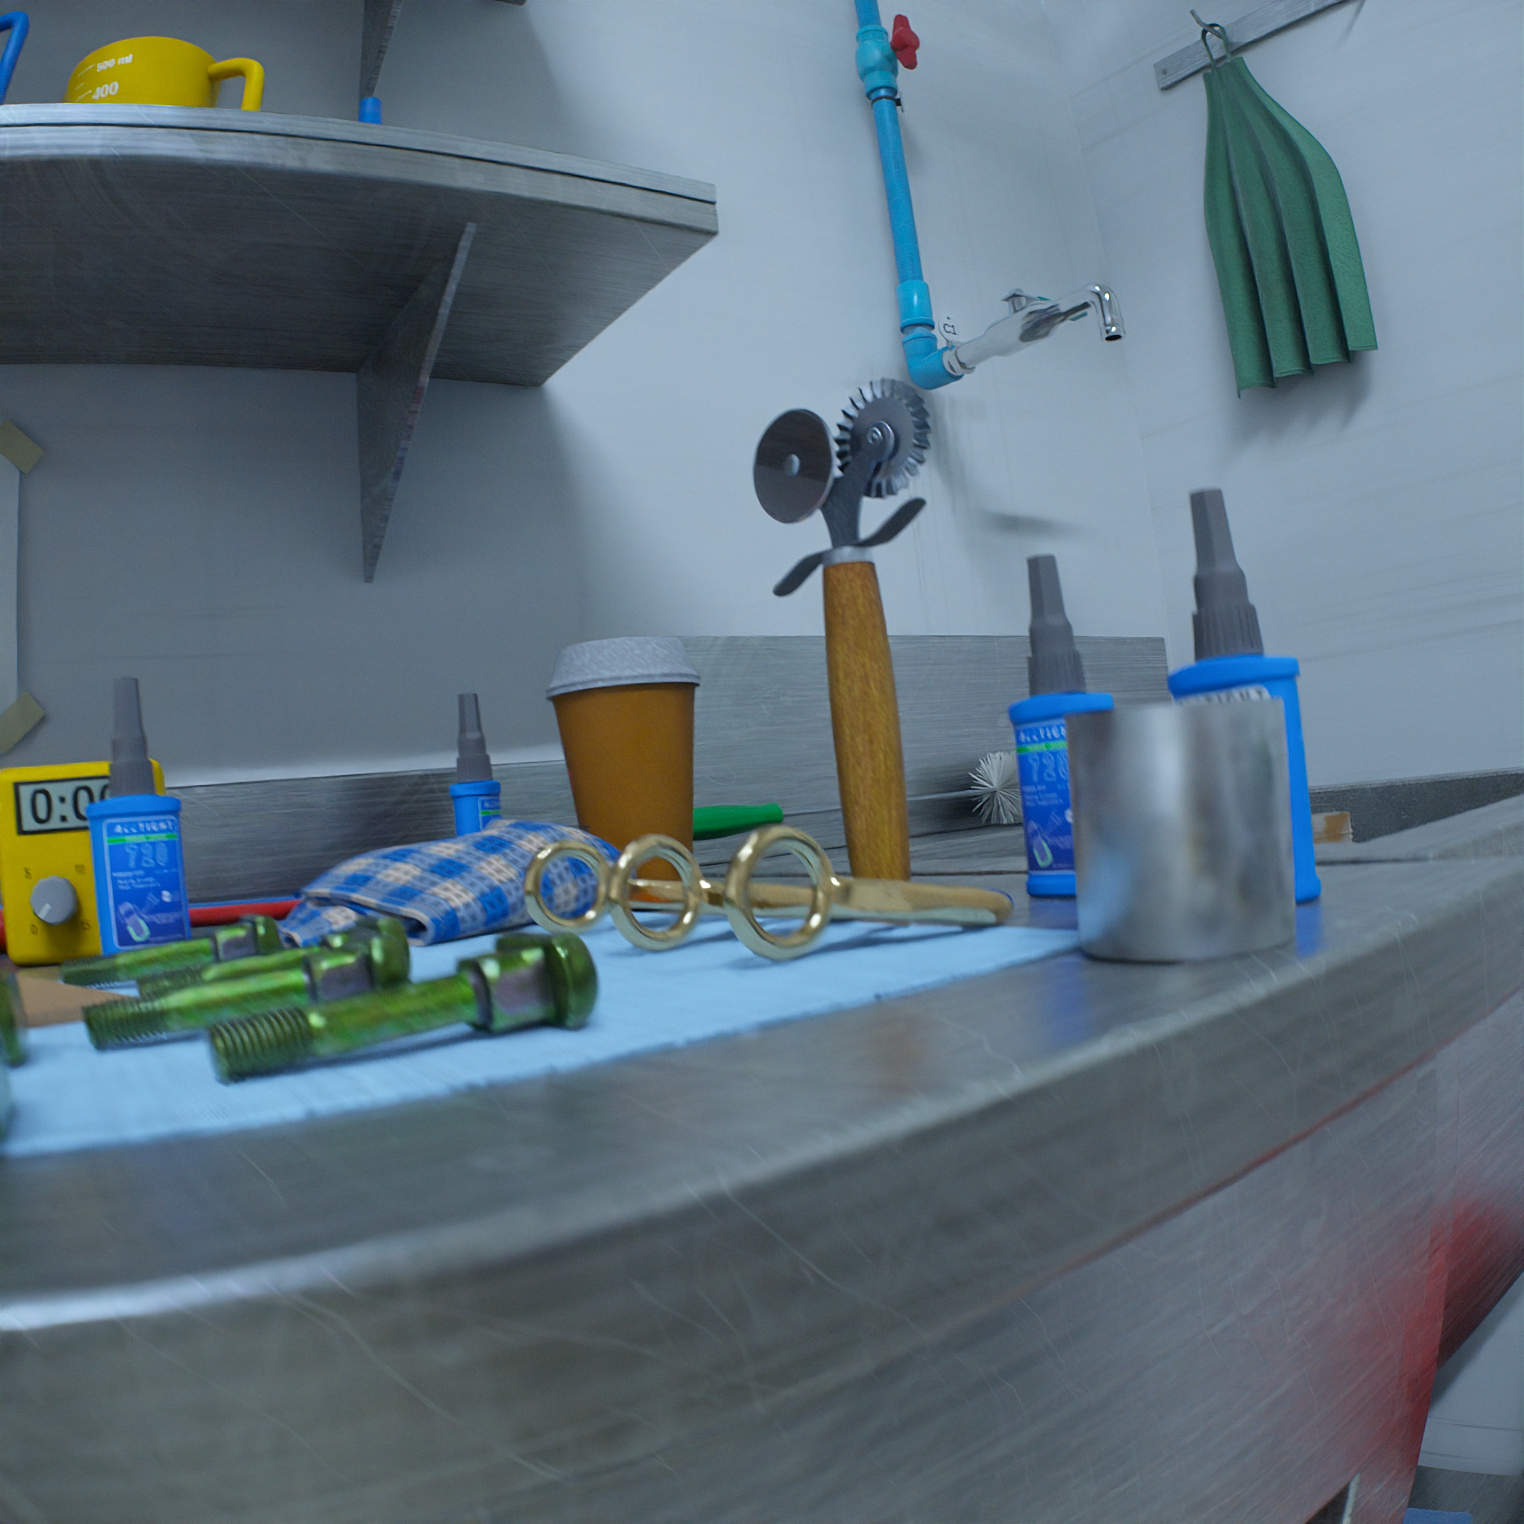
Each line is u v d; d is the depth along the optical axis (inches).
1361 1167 9.35
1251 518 41.96
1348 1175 9.21
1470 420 33.83
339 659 27.59
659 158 34.24
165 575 25.37
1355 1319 9.29
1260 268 38.47
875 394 17.59
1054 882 14.30
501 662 29.96
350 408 28.23
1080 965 9.20
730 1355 4.95
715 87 35.78
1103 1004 7.54
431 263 22.86
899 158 37.55
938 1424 6.38
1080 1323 7.12
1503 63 29.28
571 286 24.95
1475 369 33.36
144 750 16.19
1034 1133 6.12
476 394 30.21
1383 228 35.46
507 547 30.35
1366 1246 9.40
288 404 27.33
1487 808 18.49
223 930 13.34
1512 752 33.60
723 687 32.53
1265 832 8.65
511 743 29.91
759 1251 5.10
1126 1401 7.35
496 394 30.54
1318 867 13.72
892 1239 5.52
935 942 11.25
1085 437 44.09
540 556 30.85
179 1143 5.83
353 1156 5.54
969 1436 6.51
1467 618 34.76
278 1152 5.64
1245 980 7.61
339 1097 6.66
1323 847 16.18
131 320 22.66
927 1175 5.68
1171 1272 7.69
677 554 33.23
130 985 13.01
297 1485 3.81
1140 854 8.80
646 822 21.59
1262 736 8.68
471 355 28.14
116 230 18.78
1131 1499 7.35
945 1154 5.76
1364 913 9.59
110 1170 5.25
